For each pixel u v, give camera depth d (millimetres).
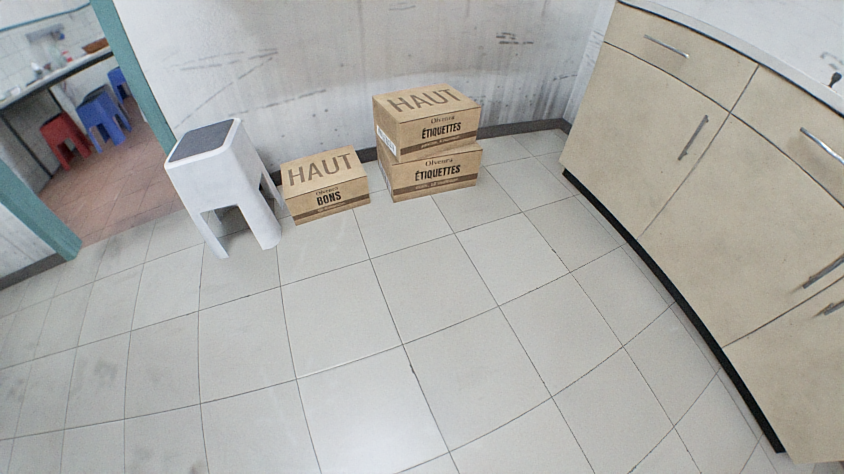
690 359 742
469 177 1205
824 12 297
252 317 818
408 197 1172
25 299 684
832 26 294
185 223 1057
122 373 620
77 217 1052
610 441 607
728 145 548
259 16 697
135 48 557
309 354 762
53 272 806
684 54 547
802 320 407
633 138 859
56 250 786
